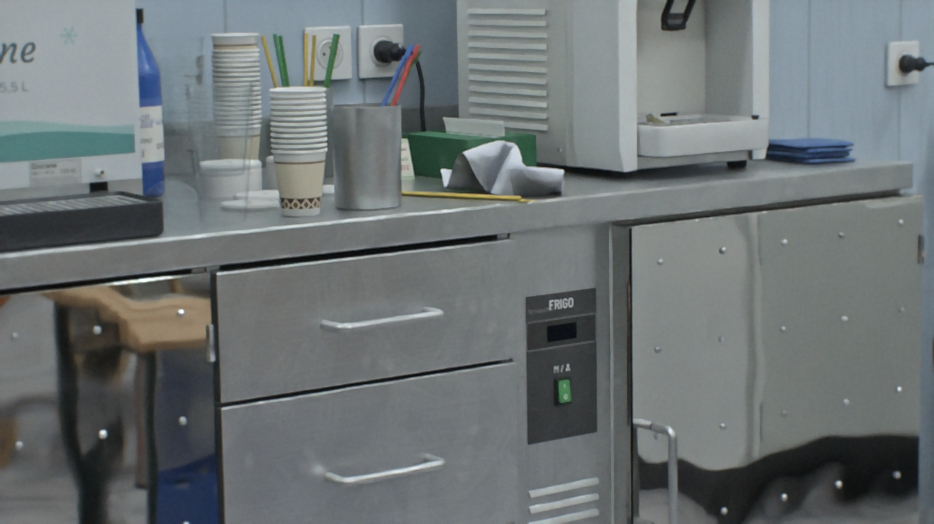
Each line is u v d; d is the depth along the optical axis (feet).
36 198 7.913
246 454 8.101
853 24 12.940
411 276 8.475
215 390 8.036
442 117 11.071
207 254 7.904
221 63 9.627
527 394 8.980
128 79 8.098
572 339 9.097
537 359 8.992
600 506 9.299
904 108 13.294
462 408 8.701
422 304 8.522
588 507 9.258
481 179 9.033
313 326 8.221
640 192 9.154
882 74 13.141
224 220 8.138
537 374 9.001
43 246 7.570
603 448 9.273
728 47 10.072
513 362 8.838
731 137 9.707
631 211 9.135
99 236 7.684
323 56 10.642
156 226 7.818
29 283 7.485
